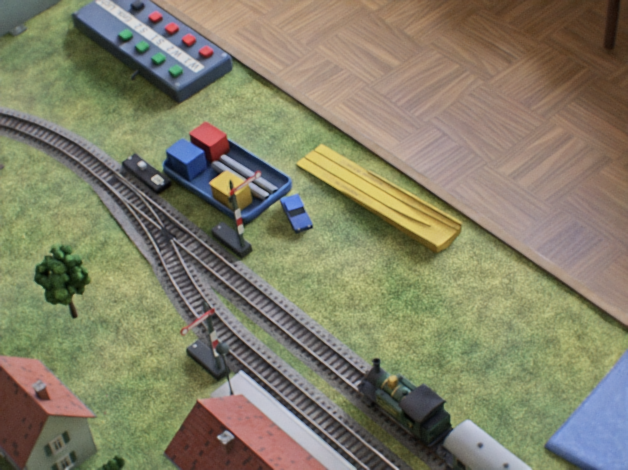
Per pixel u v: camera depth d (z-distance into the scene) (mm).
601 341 1400
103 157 1639
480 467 1259
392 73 2927
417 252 1501
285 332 1442
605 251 2555
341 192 1566
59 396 1328
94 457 1364
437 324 1434
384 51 2976
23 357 1454
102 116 1690
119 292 1502
